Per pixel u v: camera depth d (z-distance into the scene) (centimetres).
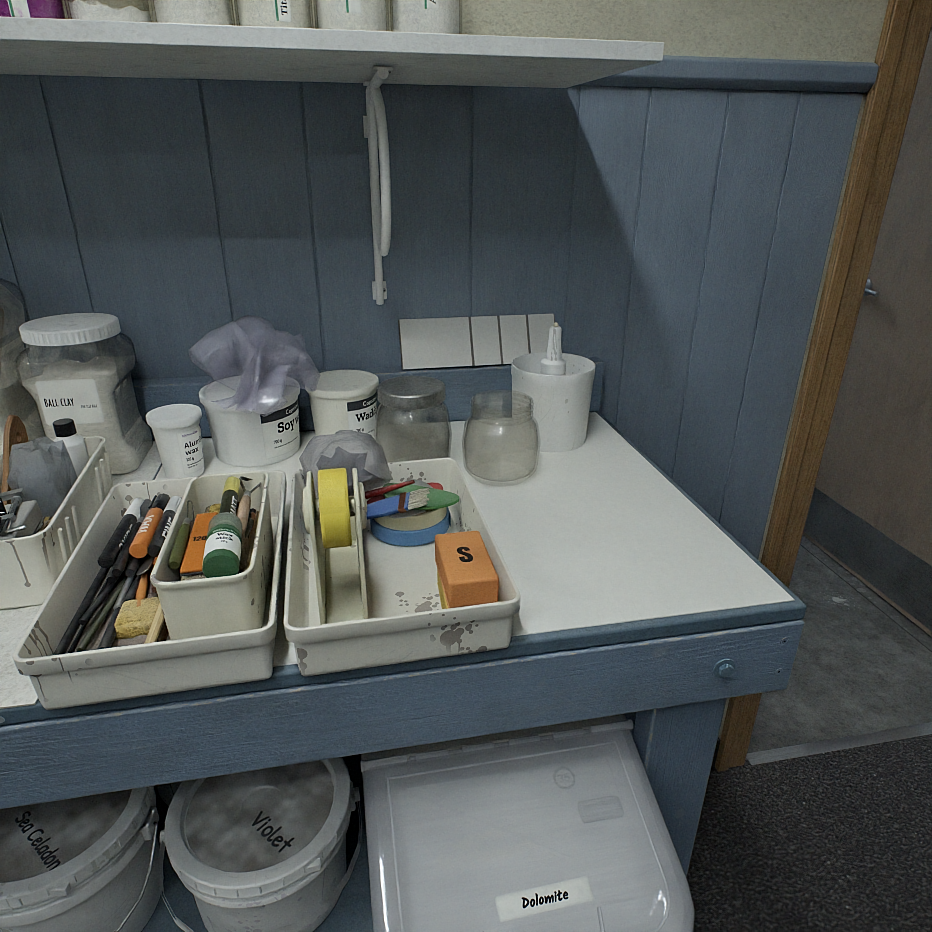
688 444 126.2
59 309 95.6
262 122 90.8
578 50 65.7
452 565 59.6
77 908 77.1
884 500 226.0
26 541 60.6
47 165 88.1
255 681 56.2
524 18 92.4
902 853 146.9
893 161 109.0
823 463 253.6
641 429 122.8
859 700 188.3
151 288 96.8
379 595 65.8
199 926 87.8
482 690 61.4
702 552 73.6
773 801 158.7
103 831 79.2
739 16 97.6
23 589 62.9
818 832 151.4
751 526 137.6
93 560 65.3
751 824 153.2
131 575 63.1
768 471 132.5
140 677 52.3
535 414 96.2
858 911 135.6
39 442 78.8
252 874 77.6
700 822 153.5
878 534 229.5
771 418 127.4
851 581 241.2
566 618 63.0
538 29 93.3
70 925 77.6
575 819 69.6
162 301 97.8
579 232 105.5
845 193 110.7
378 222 94.5
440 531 75.1
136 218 92.7
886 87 103.2
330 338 104.8
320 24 74.5
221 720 57.0
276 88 89.5
